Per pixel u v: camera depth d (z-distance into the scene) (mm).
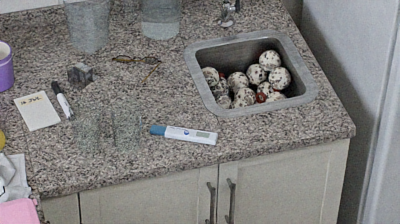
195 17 2663
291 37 2607
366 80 2465
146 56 2542
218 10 2687
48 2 2605
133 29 2621
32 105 2393
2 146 2292
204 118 2378
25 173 2237
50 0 2602
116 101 2417
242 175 2400
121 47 2567
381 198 2554
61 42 2578
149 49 2562
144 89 2450
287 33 2619
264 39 2608
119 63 2520
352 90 2565
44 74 2485
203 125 2361
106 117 2376
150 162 2270
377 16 2335
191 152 2295
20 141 2312
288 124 2368
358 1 2426
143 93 2440
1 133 2308
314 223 2599
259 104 2415
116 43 2578
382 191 2536
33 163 2262
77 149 2296
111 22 2641
